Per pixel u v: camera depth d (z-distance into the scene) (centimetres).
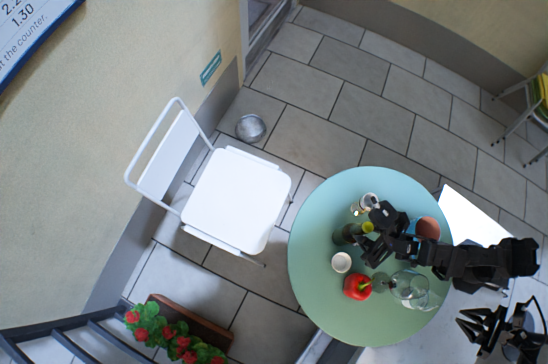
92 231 95.3
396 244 51.1
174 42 94.4
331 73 195.1
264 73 193.2
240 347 133.2
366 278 72.2
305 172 168.1
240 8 131.0
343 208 85.1
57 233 76.0
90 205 88.7
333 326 72.8
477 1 140.1
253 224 110.6
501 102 195.5
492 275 68.9
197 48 111.7
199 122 149.2
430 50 199.0
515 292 140.6
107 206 99.5
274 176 117.7
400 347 75.7
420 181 167.8
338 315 74.0
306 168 169.0
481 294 80.9
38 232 67.3
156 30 81.7
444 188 95.0
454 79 200.2
